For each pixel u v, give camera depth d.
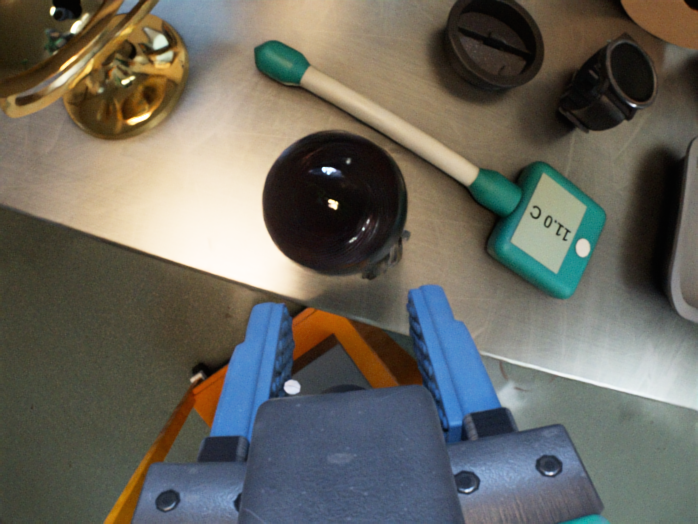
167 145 0.243
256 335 0.118
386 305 0.267
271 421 0.056
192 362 1.134
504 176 0.272
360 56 0.255
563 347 0.287
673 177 0.294
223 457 0.080
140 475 0.552
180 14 0.237
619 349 0.295
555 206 0.253
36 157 0.231
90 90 0.223
